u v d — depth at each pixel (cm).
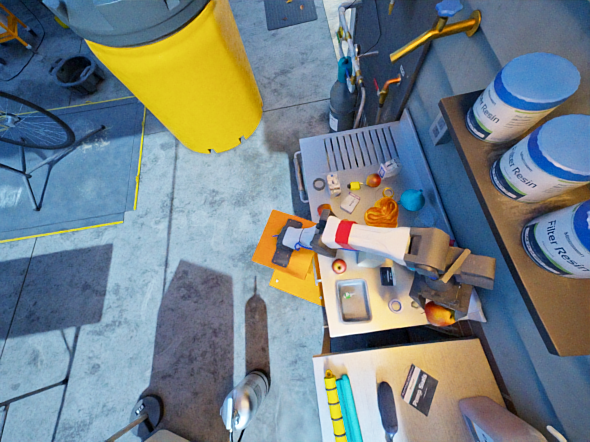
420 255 40.6
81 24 124.9
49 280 202.2
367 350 84.3
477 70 64.8
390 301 87.2
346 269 93.9
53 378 176.9
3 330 192.9
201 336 173.6
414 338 147.4
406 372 80.7
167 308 183.1
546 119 49.1
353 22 164.2
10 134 261.4
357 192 103.8
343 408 77.1
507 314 68.7
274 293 177.3
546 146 36.2
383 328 85.7
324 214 54.5
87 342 182.1
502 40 56.3
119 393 168.2
